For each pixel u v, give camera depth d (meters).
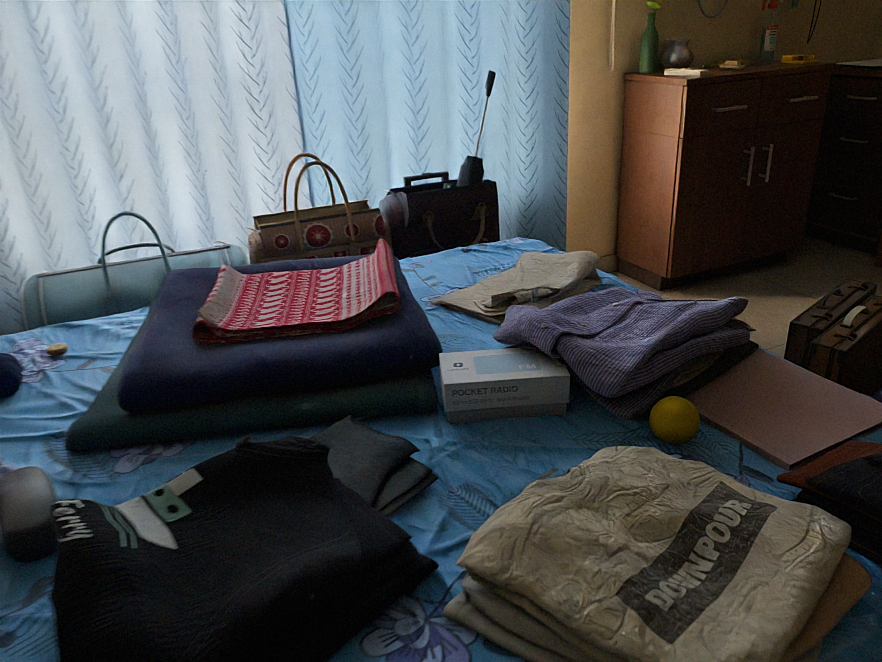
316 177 2.270
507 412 1.052
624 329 1.121
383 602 0.723
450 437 1.017
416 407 1.064
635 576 0.674
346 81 2.150
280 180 2.212
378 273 1.320
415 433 1.034
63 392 1.200
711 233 2.726
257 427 1.041
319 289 1.365
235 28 2.034
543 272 1.554
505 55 2.294
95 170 2.008
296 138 2.137
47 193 1.897
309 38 2.124
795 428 0.977
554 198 2.599
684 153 2.529
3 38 1.738
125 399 1.038
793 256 3.094
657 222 2.715
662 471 0.831
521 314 1.101
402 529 0.780
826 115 3.090
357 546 0.737
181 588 0.692
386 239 2.072
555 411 1.057
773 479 0.896
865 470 0.812
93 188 2.022
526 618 0.682
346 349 1.109
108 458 1.014
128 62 1.880
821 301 1.726
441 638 0.697
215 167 2.051
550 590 0.674
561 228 2.639
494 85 2.324
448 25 2.280
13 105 1.803
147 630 0.622
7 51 1.750
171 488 0.823
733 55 2.889
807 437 0.956
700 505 0.770
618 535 0.729
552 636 0.666
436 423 1.051
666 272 2.730
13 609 0.759
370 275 1.358
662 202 2.665
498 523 0.755
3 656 0.703
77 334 1.426
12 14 1.737
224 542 0.748
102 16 1.797
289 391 1.104
